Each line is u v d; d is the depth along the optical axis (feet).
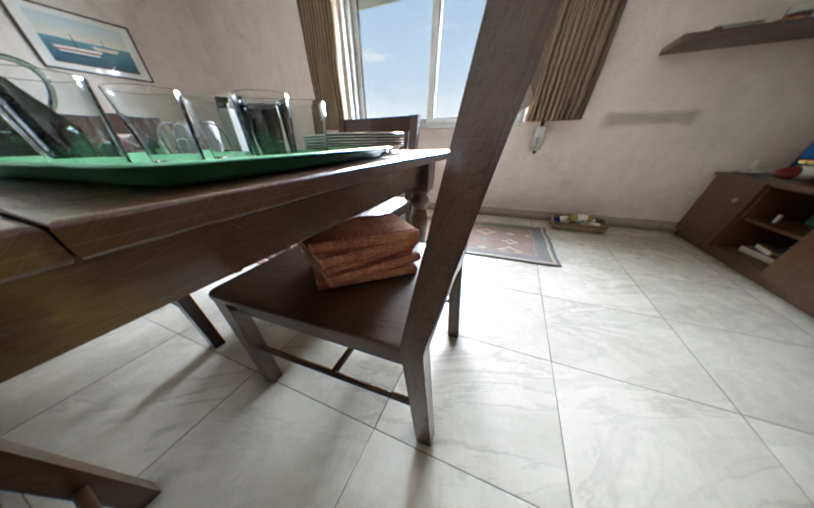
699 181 5.043
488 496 1.522
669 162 5.057
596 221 5.805
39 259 0.312
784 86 4.001
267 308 1.406
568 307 3.202
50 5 5.226
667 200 5.420
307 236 1.060
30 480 1.022
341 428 1.898
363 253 1.459
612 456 1.701
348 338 1.306
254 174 0.712
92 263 0.499
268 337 2.803
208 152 1.537
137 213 0.386
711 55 4.108
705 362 2.390
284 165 0.784
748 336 2.688
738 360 2.405
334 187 0.814
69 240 0.330
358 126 3.772
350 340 1.311
